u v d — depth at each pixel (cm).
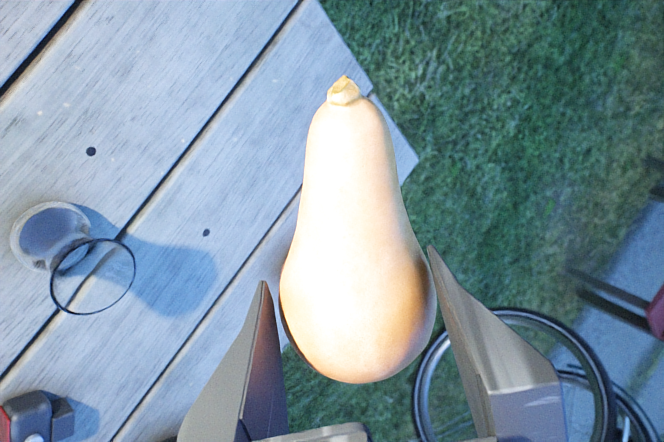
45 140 49.1
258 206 65.9
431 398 276.9
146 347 63.2
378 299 23.8
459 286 22.8
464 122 215.3
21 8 45.0
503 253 266.2
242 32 56.8
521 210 266.5
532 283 300.2
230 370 22.0
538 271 298.3
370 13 167.4
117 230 56.0
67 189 51.6
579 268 331.0
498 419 19.3
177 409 69.4
